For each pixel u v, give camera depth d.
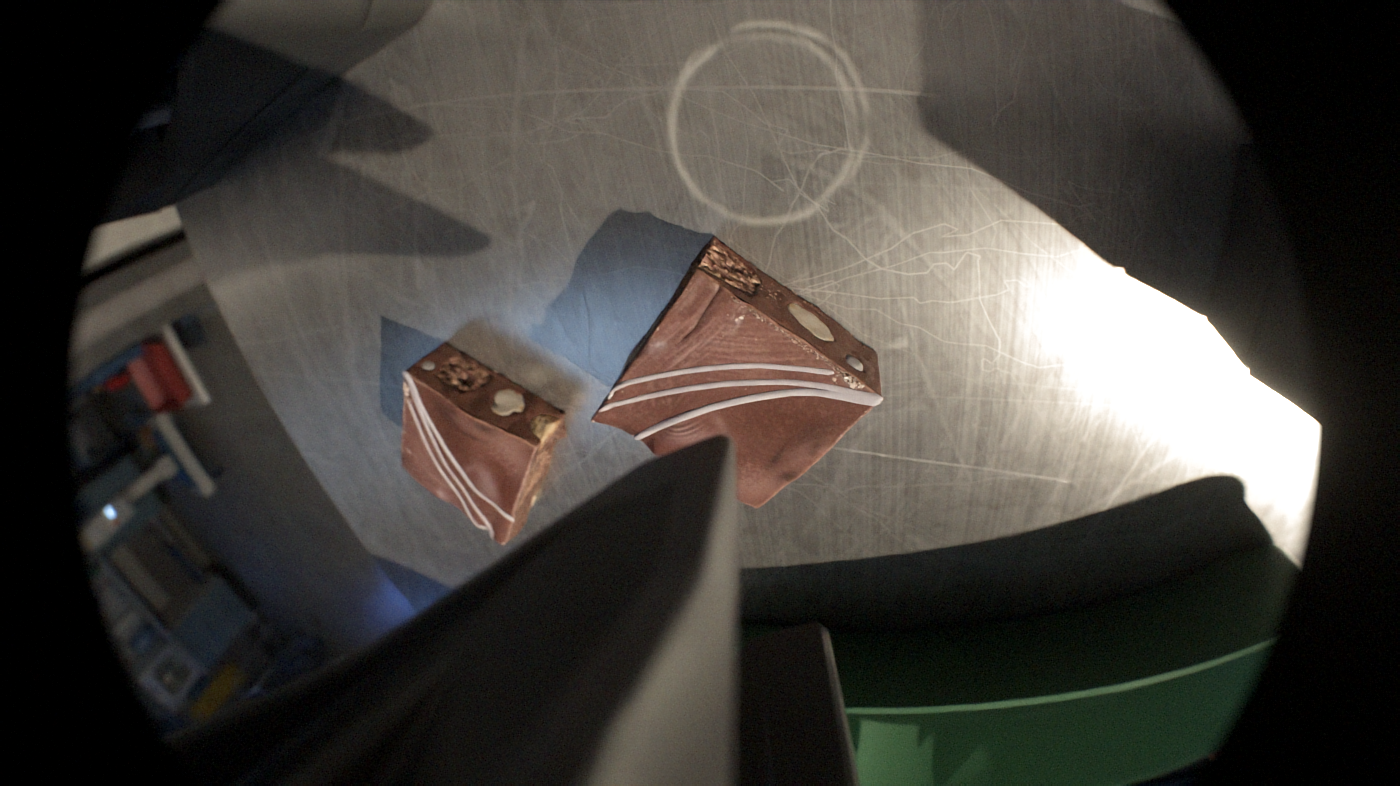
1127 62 0.075
